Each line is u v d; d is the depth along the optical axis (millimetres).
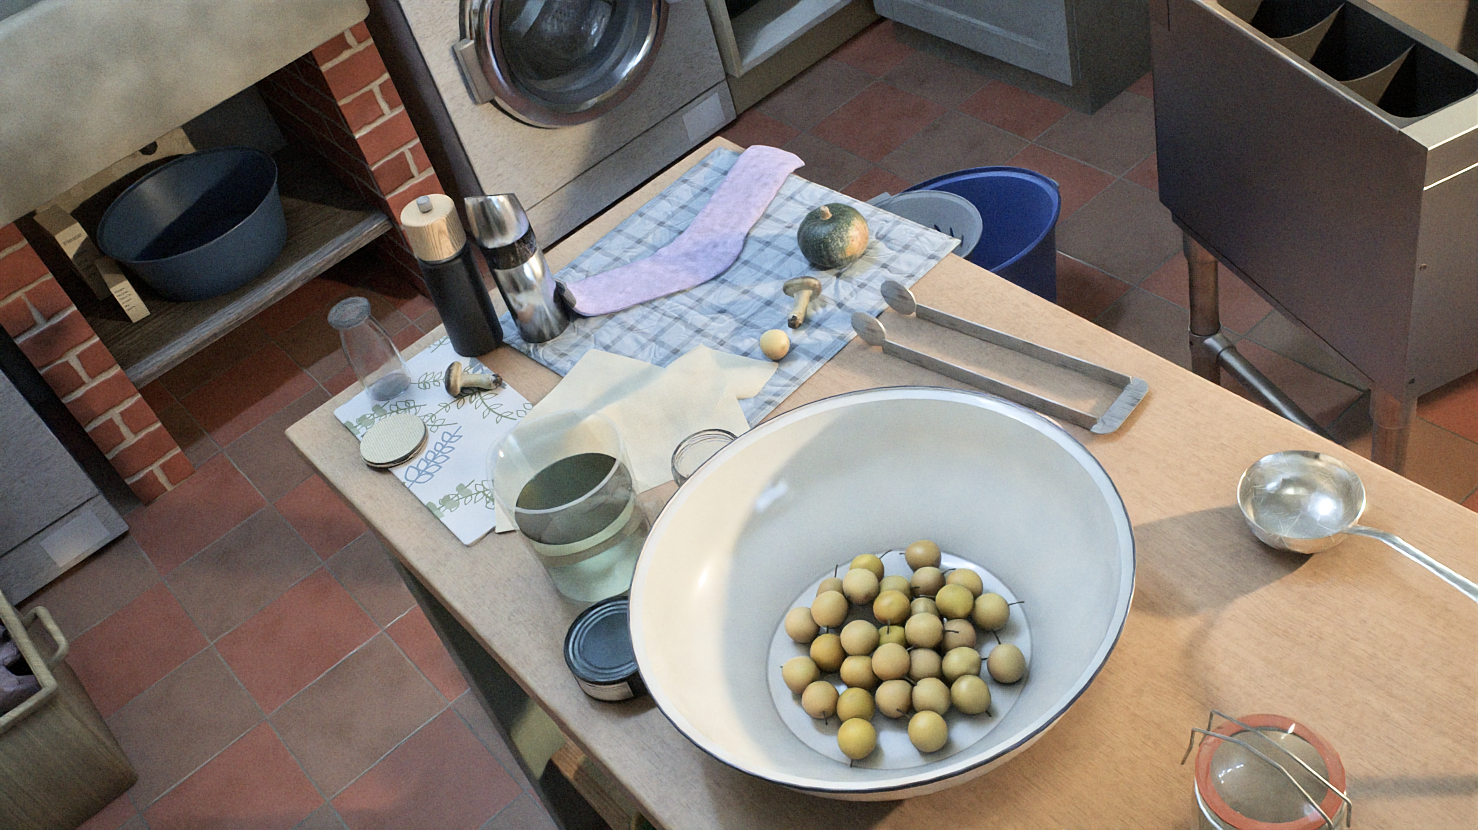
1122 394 1289
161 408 2999
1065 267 2651
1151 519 1200
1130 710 1083
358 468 1477
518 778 2158
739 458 1211
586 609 1231
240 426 2897
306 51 2544
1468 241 1642
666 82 3053
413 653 2376
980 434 1193
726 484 1210
